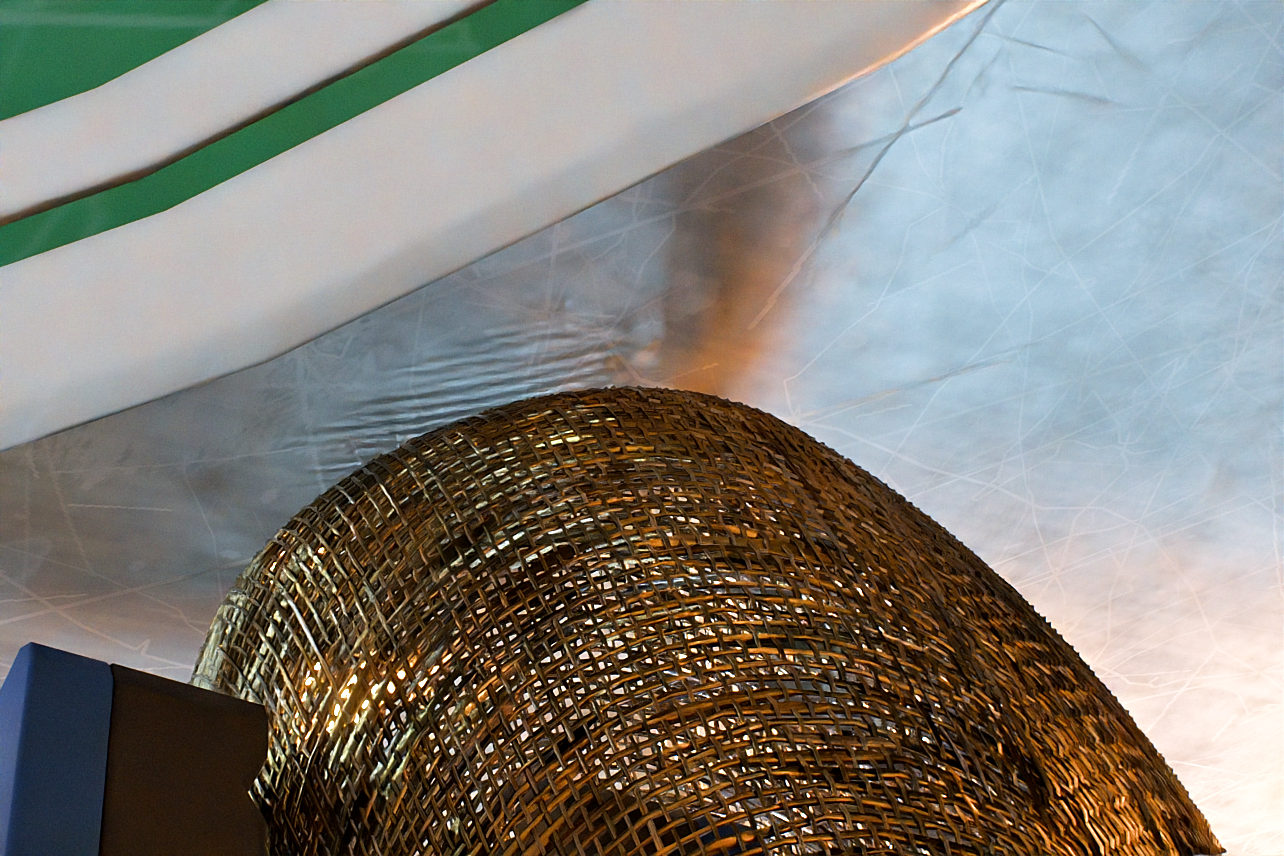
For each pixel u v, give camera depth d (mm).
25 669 143
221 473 186
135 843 137
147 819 138
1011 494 212
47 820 135
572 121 76
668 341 186
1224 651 242
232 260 78
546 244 175
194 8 72
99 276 77
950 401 200
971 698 150
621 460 161
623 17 74
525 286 178
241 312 79
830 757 144
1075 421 206
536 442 162
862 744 145
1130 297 195
